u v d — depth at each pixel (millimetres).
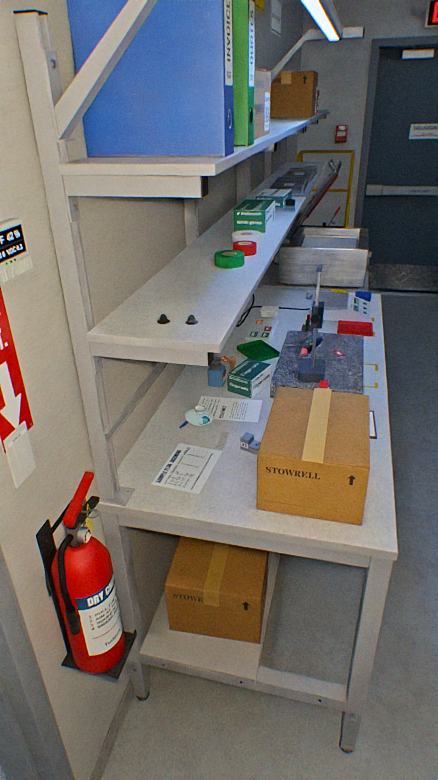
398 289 5370
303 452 1223
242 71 1092
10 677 1087
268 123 1503
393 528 1243
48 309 1059
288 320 2409
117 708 1670
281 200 2284
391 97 4587
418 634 1976
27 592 1086
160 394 1783
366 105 4560
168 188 932
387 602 2104
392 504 1315
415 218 5007
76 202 1020
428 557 2301
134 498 1362
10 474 987
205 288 1361
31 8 914
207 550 1711
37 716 1161
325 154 4835
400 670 1855
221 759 1622
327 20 1437
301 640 1968
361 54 4399
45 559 1136
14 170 912
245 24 1051
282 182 2788
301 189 2619
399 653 1912
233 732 1690
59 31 1002
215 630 1657
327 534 1232
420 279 5266
